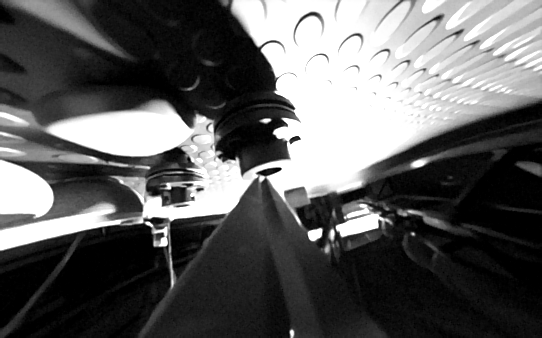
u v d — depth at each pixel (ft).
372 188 14.699
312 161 1.019
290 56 0.247
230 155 0.306
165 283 5.512
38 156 0.311
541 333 3.840
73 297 6.623
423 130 1.019
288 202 2.315
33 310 3.540
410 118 0.686
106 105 0.173
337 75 0.315
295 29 0.200
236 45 0.206
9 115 0.224
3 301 5.959
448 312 5.376
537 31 0.352
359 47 0.249
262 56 0.236
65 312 6.481
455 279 4.461
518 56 0.421
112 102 0.174
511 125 2.173
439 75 0.387
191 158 0.510
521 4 0.272
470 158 3.277
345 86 0.357
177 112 0.235
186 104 0.251
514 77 0.546
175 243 11.464
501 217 2.548
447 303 5.634
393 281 7.260
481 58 0.373
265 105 0.235
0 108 0.215
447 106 0.651
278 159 0.249
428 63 0.327
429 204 4.884
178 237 11.966
